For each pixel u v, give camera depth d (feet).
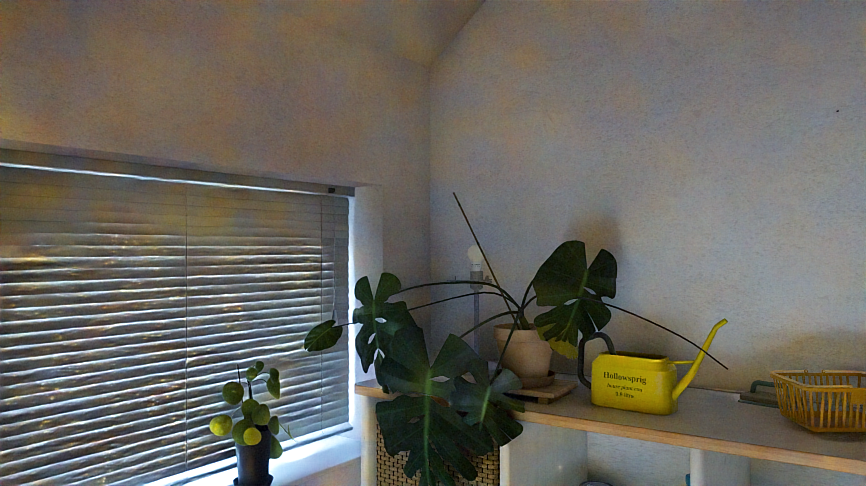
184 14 4.186
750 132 4.736
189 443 4.593
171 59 4.109
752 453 3.428
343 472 5.323
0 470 3.634
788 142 4.599
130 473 4.239
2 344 3.647
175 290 4.514
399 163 5.946
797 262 4.563
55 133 3.545
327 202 5.699
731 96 4.810
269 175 4.999
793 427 3.751
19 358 3.716
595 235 5.389
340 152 5.328
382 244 5.747
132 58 3.901
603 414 4.064
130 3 3.894
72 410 3.950
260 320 5.107
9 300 3.679
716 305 4.860
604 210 5.347
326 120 5.202
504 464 4.306
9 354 3.674
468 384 4.212
